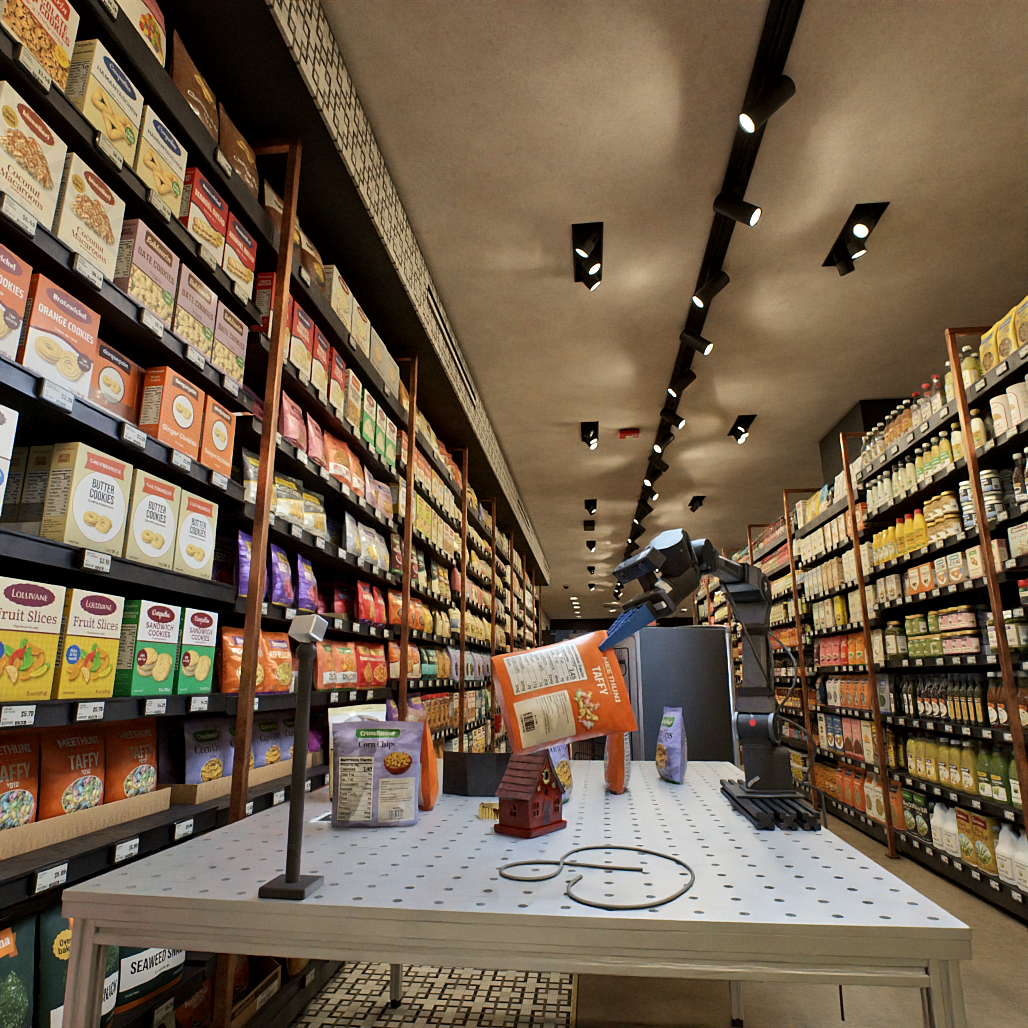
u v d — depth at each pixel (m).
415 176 2.431
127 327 1.294
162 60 1.378
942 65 1.973
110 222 1.216
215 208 1.573
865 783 4.094
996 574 2.602
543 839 1.086
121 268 1.277
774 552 5.992
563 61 1.970
